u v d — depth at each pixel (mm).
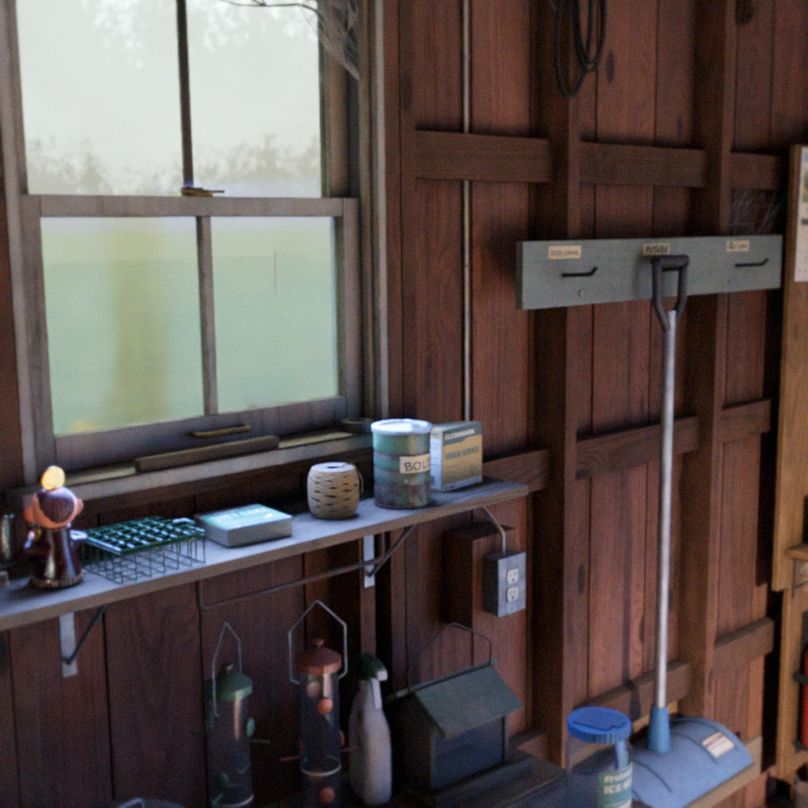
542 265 2344
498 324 2436
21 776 1678
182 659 1962
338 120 2052
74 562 1537
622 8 2613
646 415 2857
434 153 2186
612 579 2831
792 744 3380
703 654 3017
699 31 2812
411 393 2150
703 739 2831
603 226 2652
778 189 3140
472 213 2344
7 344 1592
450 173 2222
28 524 1642
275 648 2106
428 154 2176
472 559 2325
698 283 2757
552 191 2440
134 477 1692
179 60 1835
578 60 2354
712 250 2784
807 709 3317
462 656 2471
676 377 2932
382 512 1916
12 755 1664
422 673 2389
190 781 2001
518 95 2402
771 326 3242
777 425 3237
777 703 3518
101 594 1512
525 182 2447
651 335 2834
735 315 3103
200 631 1987
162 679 1938
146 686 1917
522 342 2497
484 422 2438
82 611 1818
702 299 2894
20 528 1635
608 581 2820
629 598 2892
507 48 2363
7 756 1658
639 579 2915
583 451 2617
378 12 1994
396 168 2063
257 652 2078
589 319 2656
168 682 1947
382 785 2000
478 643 2503
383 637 2204
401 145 2065
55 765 1814
